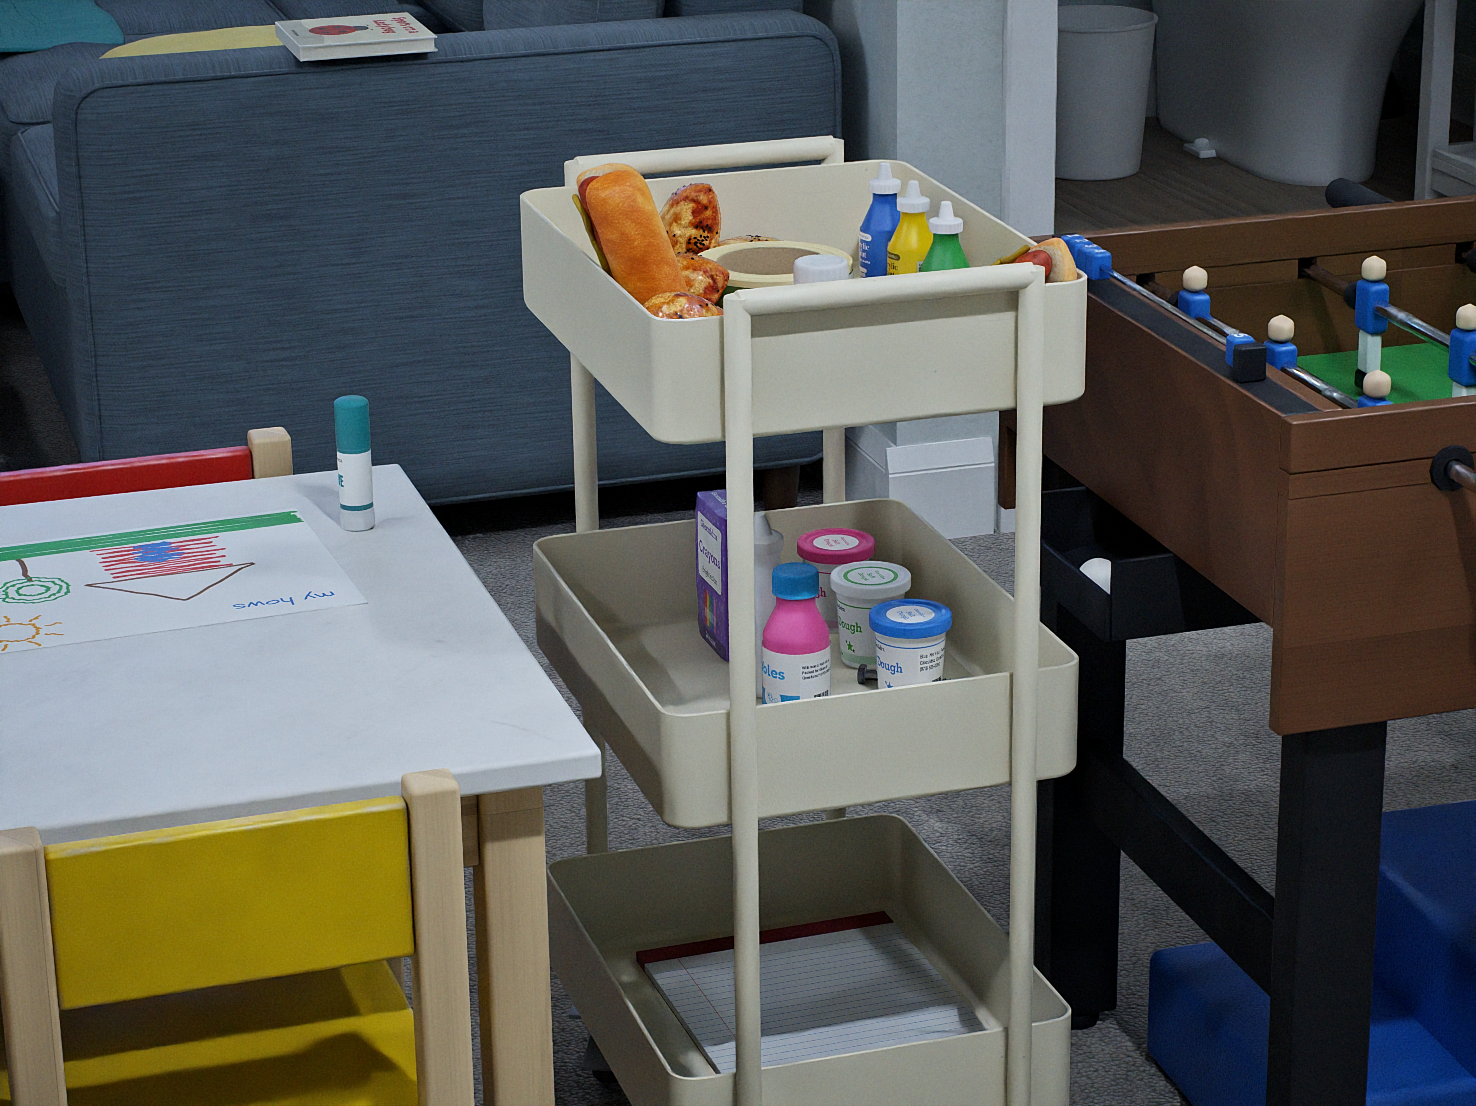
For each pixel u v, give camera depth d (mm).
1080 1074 2673
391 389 3707
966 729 2268
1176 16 5740
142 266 3578
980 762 2279
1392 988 2585
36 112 4172
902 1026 2516
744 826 2220
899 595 2478
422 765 2015
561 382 3762
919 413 2180
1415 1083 2458
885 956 2627
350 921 1951
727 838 2671
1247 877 2408
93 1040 2157
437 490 3767
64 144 3538
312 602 2280
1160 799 2541
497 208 3677
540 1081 2130
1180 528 2290
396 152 3623
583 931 2511
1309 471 2120
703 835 3116
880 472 3867
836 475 2601
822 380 2152
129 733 2069
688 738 2207
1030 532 2212
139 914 1908
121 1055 2137
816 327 2139
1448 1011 2493
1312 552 2140
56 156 3587
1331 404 2139
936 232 2312
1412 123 5938
